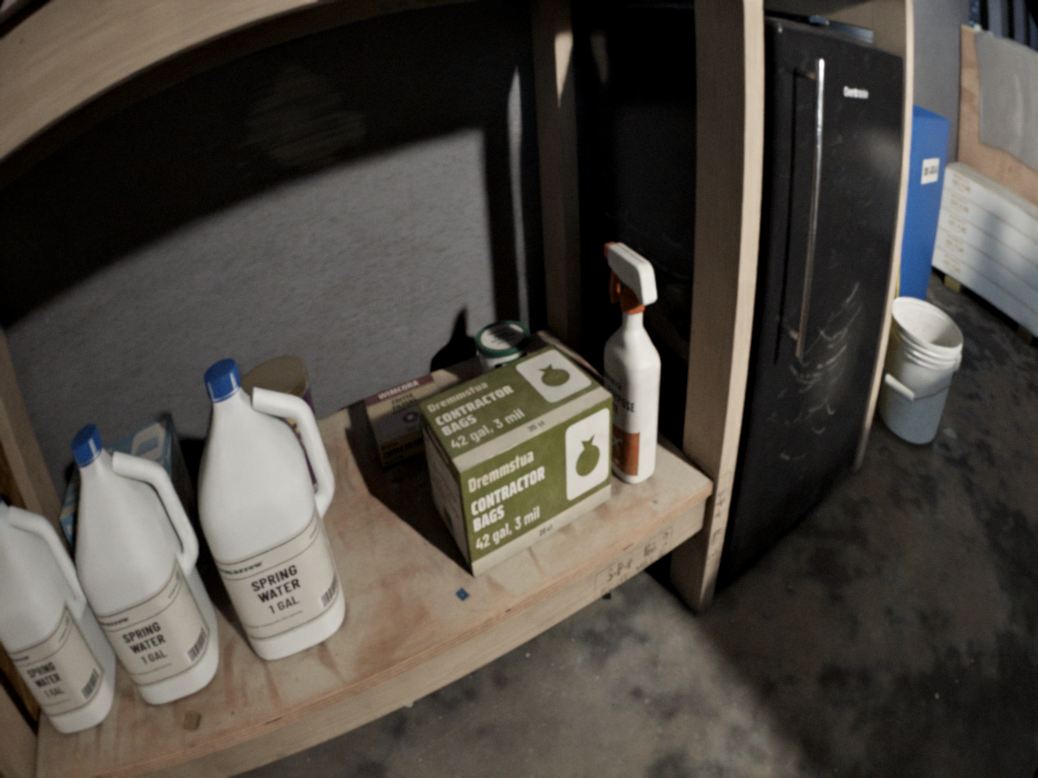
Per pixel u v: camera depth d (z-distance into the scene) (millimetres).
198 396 931
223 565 554
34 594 429
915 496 1032
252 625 595
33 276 667
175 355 881
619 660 884
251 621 592
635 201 919
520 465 695
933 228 1558
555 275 1133
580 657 899
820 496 1024
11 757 375
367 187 966
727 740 740
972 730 587
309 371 1034
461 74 970
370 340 1076
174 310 854
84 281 736
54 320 718
